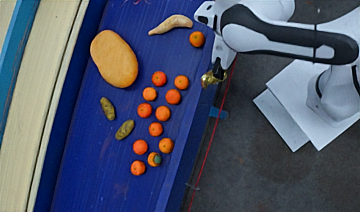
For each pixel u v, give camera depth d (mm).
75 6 1059
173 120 1030
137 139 1071
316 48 412
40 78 1093
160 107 1005
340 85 651
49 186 1156
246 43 487
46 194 1149
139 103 1077
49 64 1081
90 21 1108
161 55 1060
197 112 940
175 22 1006
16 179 1109
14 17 1036
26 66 1124
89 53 1168
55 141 1121
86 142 1143
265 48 478
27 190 1086
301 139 1749
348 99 636
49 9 1104
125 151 1084
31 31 1129
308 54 432
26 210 1166
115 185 1090
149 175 1047
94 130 1133
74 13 1058
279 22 444
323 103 695
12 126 1131
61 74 1062
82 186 1138
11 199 1115
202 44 989
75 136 1162
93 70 1152
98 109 1133
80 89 1167
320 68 1018
